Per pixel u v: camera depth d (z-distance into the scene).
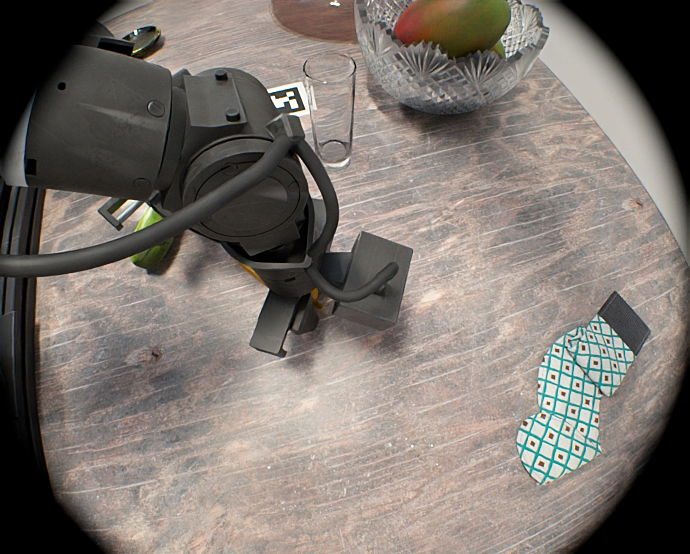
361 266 0.235
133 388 0.330
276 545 0.275
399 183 0.418
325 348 0.343
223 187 0.108
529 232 0.389
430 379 0.329
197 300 0.365
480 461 0.298
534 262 0.374
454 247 0.383
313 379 0.331
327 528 0.280
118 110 0.095
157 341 0.349
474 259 0.377
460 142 0.443
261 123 0.130
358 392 0.326
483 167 0.426
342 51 0.525
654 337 0.335
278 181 0.135
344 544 0.275
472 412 0.316
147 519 0.282
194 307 0.362
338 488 0.294
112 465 0.300
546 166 0.427
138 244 0.093
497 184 0.416
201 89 0.125
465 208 0.403
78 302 0.367
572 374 0.323
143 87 0.100
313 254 0.182
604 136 0.451
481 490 0.288
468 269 0.372
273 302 0.259
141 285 0.374
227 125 0.116
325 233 0.167
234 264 0.381
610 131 0.441
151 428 0.315
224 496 0.291
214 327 0.353
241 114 0.120
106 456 0.304
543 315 0.350
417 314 0.354
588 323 0.345
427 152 0.437
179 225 0.100
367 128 0.455
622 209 0.401
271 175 0.132
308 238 0.185
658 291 0.356
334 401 0.323
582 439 0.294
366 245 0.242
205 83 0.128
